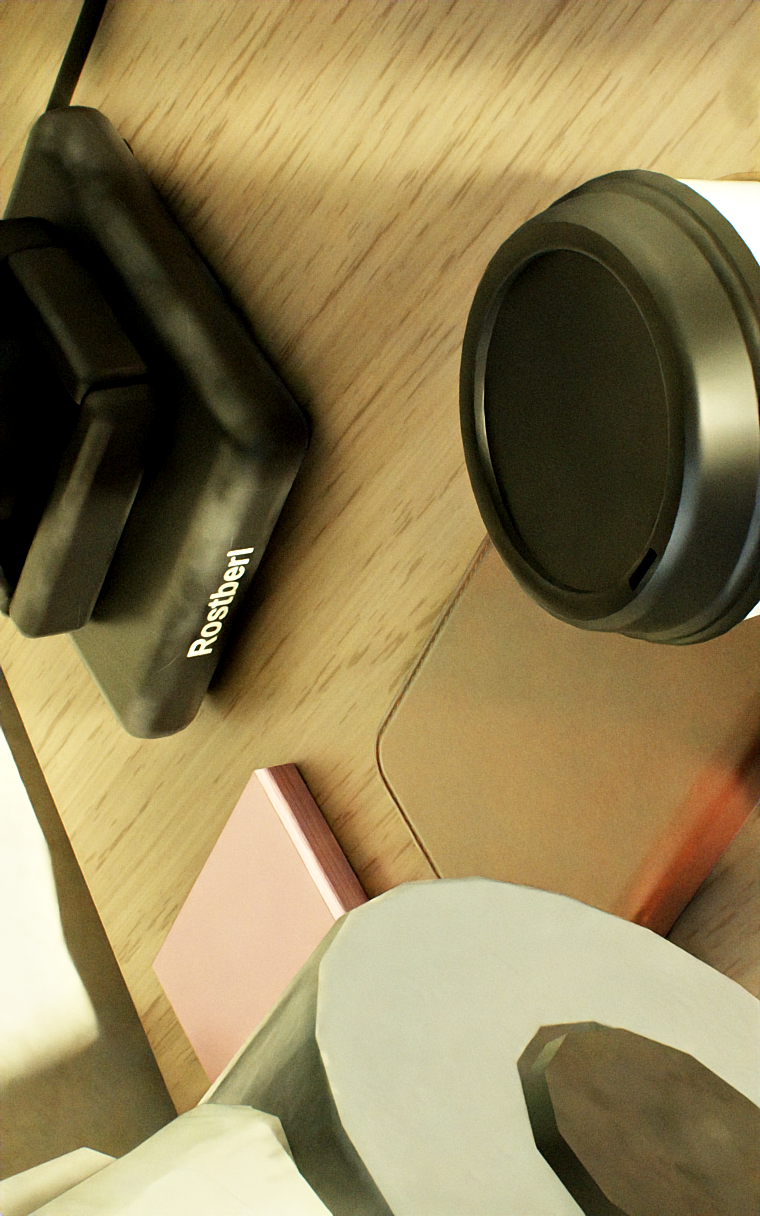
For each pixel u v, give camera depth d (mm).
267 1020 70
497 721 687
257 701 794
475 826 699
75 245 785
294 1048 68
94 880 871
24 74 839
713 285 477
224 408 746
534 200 679
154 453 770
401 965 71
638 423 485
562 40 664
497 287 507
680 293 476
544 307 501
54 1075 865
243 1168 66
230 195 771
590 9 656
